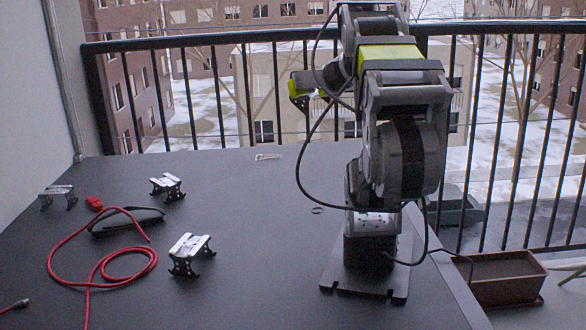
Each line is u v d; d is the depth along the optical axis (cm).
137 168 109.3
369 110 42.1
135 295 63.0
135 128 154.1
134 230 80.7
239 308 59.8
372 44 49.4
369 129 42.6
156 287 64.6
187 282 65.6
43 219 85.9
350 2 57.6
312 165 106.0
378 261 63.6
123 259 71.8
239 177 101.3
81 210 89.0
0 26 83.6
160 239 77.4
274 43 144.4
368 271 64.8
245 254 72.0
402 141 41.7
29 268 69.8
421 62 43.2
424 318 56.1
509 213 174.0
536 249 180.9
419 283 62.9
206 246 74.7
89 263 70.9
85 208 89.8
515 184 168.8
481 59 148.7
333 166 104.8
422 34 143.0
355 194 62.3
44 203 89.5
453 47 146.8
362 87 44.3
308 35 142.0
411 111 43.8
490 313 161.6
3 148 83.8
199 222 82.6
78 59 139.1
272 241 75.4
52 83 105.1
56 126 106.4
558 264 186.3
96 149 150.8
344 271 65.1
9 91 86.6
